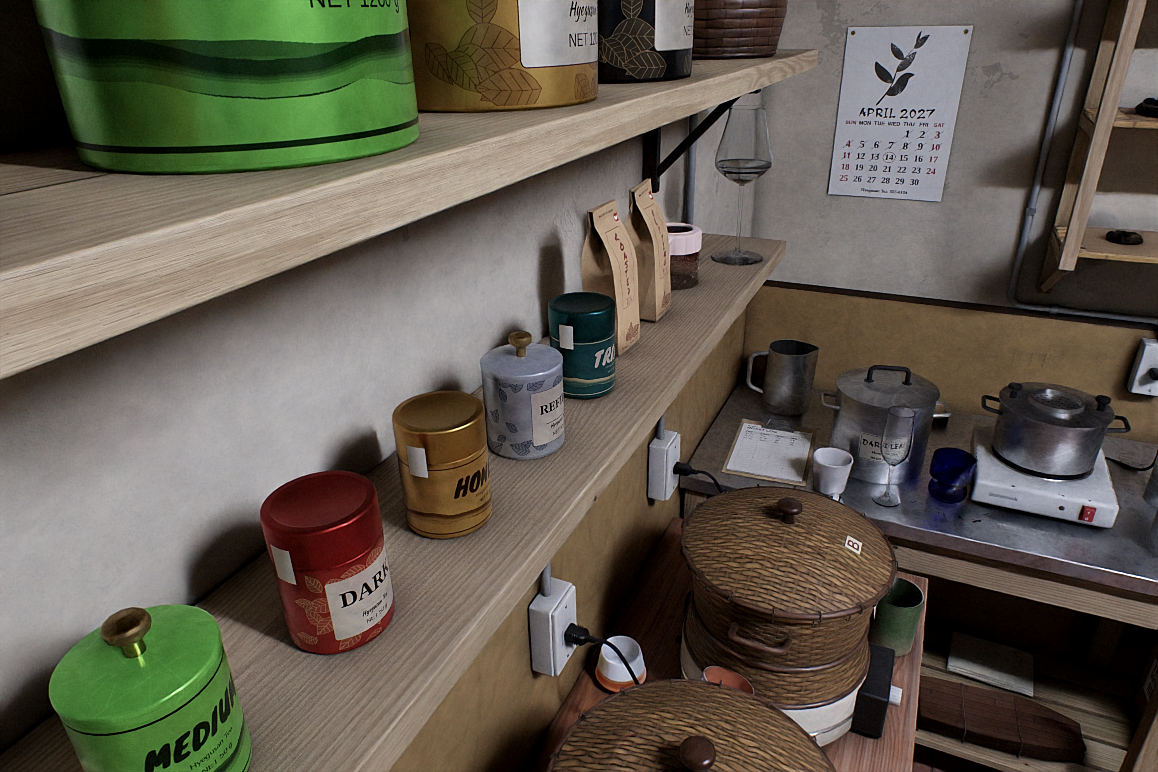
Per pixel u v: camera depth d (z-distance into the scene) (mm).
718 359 1939
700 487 1750
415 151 373
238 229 269
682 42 724
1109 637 2014
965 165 1774
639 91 636
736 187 1812
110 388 471
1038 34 1618
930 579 2243
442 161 371
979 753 1827
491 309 873
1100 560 1460
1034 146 1702
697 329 1013
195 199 282
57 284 216
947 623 2278
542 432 715
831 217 1947
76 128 339
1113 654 2100
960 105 1730
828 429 1937
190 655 387
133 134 321
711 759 778
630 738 855
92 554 478
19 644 446
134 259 236
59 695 367
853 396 1673
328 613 490
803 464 1777
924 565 1622
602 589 1404
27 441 431
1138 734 1599
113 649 390
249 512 591
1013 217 1776
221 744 401
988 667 2029
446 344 801
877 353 2038
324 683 485
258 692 480
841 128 1850
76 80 322
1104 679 2019
